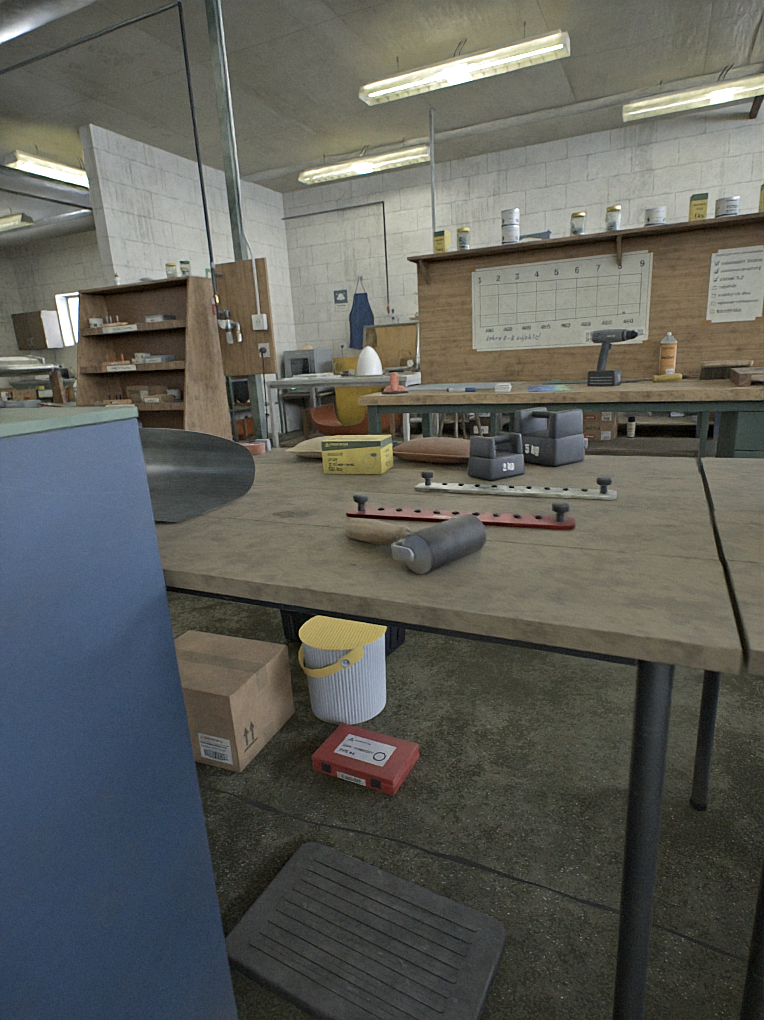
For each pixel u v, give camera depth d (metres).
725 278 2.526
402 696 1.831
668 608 0.541
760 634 0.486
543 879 1.180
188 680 1.551
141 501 0.647
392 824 1.337
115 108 5.066
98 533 0.600
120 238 5.703
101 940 0.637
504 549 0.721
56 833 0.579
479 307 2.990
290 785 1.476
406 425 5.444
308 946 1.043
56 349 10.591
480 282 2.955
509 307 2.929
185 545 0.806
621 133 6.196
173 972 0.743
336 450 1.213
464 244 2.853
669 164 6.095
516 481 1.077
